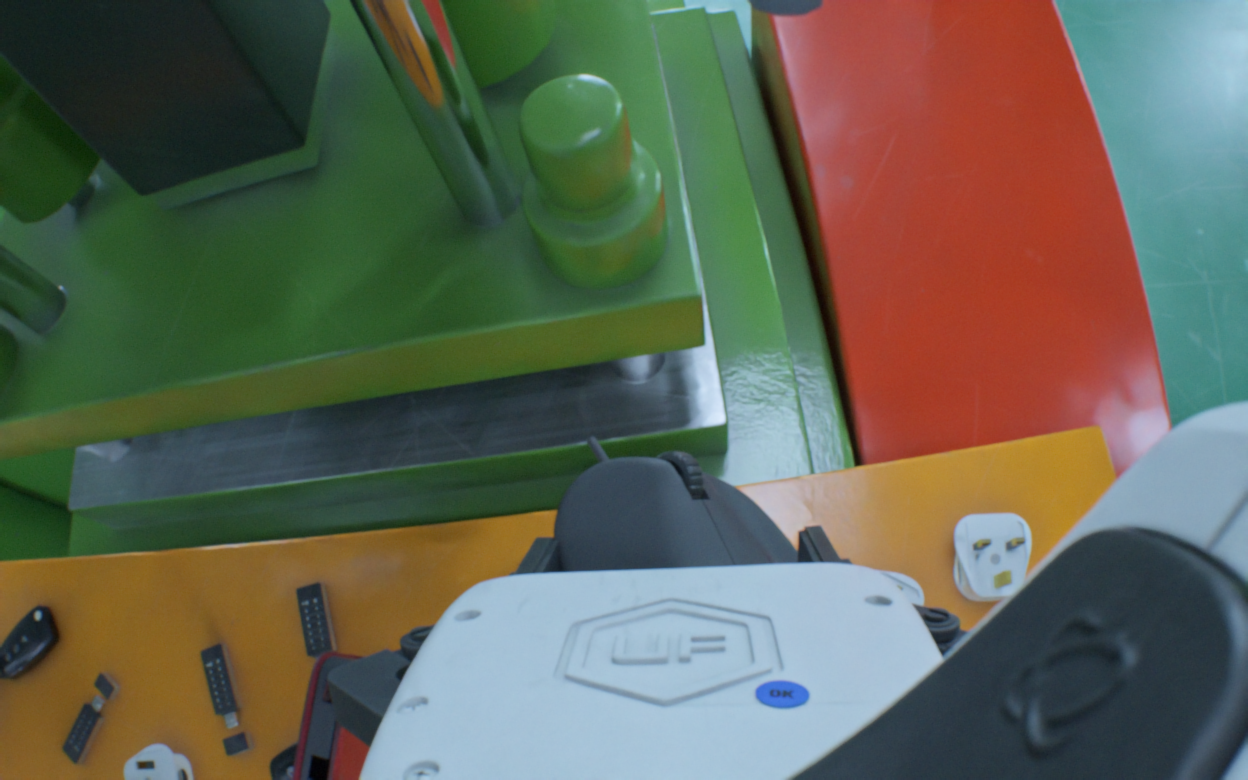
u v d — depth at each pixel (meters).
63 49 0.292
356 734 0.156
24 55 0.287
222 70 0.333
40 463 1.246
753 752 0.093
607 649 0.129
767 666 0.117
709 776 0.089
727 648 0.126
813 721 0.100
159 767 0.431
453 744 0.101
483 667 0.124
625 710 0.106
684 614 0.142
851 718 0.100
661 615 0.143
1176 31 1.569
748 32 1.697
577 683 0.117
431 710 0.111
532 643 0.132
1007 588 0.410
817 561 0.199
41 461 1.250
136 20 0.290
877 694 0.106
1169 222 1.365
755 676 0.115
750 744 0.095
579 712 0.106
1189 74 1.510
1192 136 1.439
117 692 0.475
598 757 0.095
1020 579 0.411
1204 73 1.507
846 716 0.101
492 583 0.164
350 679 0.162
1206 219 1.355
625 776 0.090
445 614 0.152
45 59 0.294
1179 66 1.523
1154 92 1.499
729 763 0.091
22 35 0.276
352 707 0.155
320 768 0.322
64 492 1.304
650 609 0.143
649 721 0.103
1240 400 1.202
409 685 0.121
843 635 0.127
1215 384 1.223
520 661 0.125
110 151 0.365
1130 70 1.532
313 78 0.411
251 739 0.452
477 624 0.143
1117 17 1.604
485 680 0.119
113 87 0.324
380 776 0.095
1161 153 1.432
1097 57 1.557
